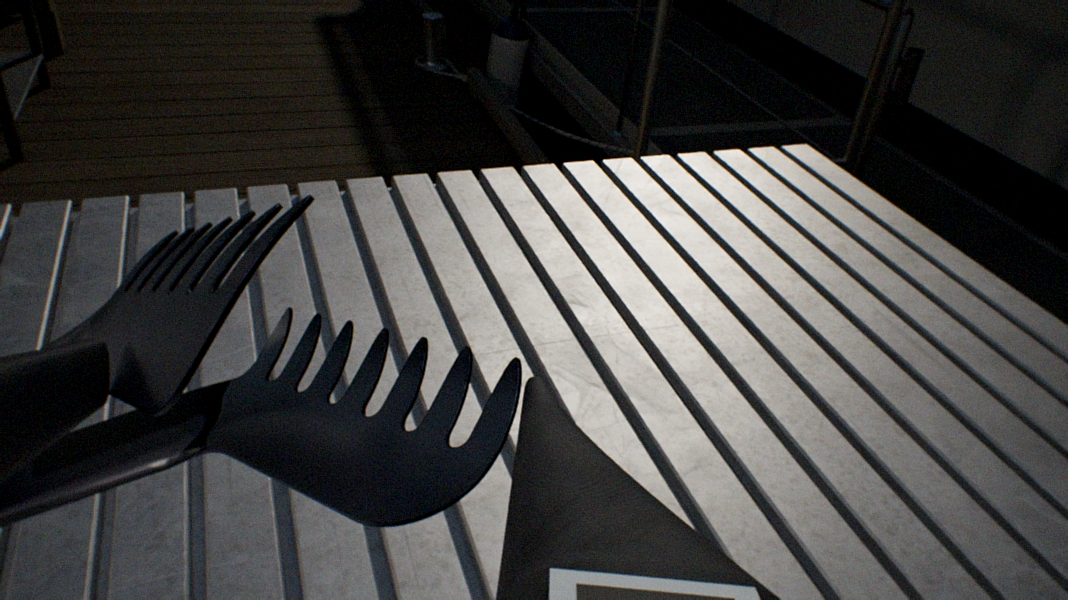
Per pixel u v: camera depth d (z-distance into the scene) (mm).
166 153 2512
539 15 4084
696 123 3066
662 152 2649
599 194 798
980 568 459
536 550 71
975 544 472
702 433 529
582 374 569
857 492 498
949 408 579
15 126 2361
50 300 592
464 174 810
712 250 726
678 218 770
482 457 137
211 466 473
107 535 444
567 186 807
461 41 4696
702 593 63
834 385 581
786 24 3563
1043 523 490
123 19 3507
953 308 678
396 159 2609
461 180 799
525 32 3564
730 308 664
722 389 568
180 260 145
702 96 3312
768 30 3685
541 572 66
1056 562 466
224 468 473
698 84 3427
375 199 753
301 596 422
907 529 477
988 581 454
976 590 446
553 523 75
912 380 594
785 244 745
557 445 99
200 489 474
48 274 616
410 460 145
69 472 219
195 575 428
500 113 2792
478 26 4356
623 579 64
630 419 553
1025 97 2523
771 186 844
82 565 414
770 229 767
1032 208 2539
